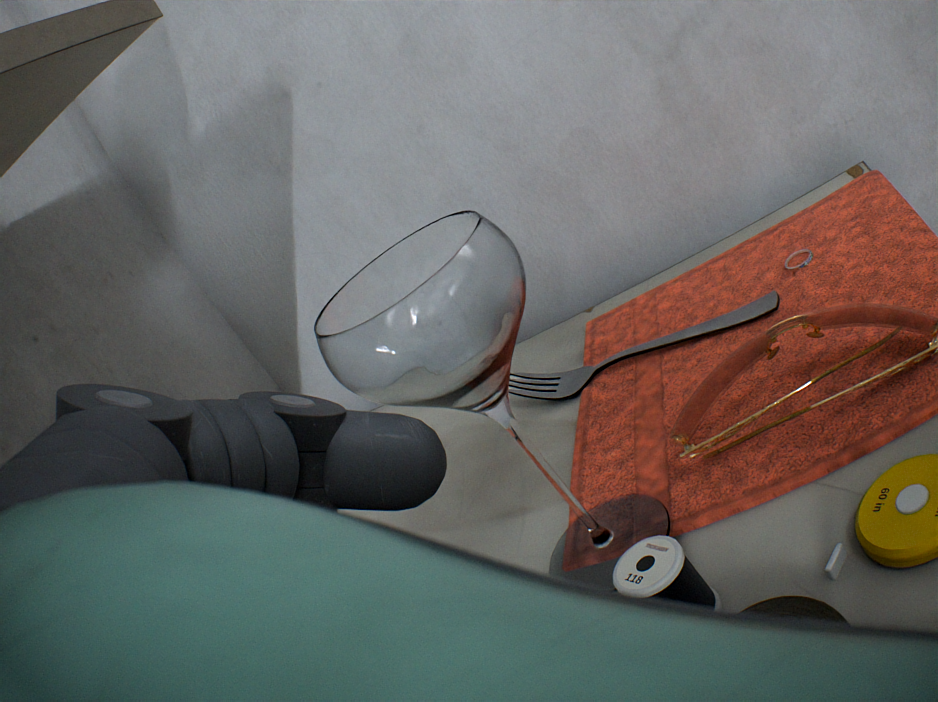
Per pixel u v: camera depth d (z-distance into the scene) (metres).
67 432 0.076
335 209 0.635
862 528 0.250
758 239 0.533
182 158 0.642
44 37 0.297
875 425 0.307
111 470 0.069
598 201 0.600
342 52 0.590
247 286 0.675
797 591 0.256
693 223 0.594
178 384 0.595
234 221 0.655
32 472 0.058
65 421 0.084
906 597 0.218
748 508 0.318
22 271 0.501
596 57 0.564
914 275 0.380
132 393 0.106
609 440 0.429
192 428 0.105
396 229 0.633
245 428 0.113
